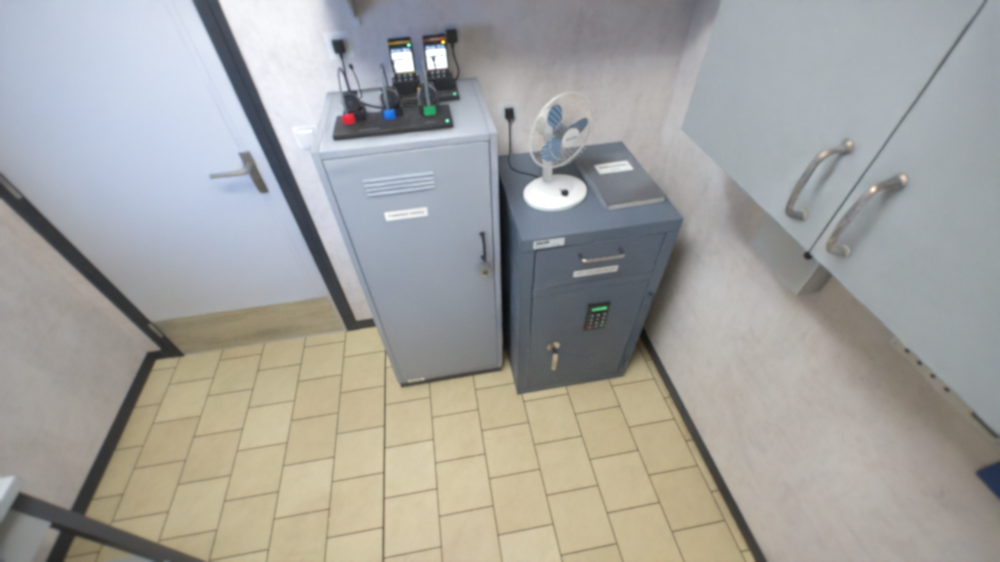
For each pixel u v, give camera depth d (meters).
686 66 1.500
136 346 2.091
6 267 1.528
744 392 1.438
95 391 1.823
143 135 1.405
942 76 0.485
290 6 1.220
